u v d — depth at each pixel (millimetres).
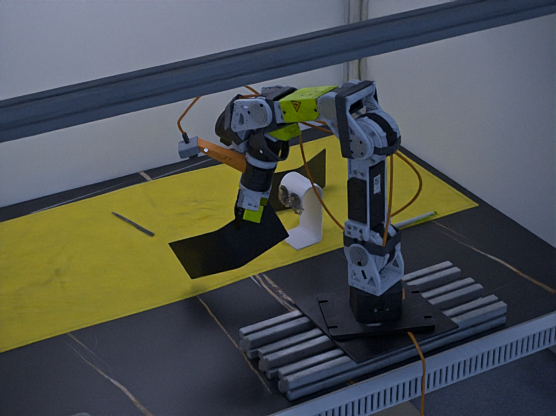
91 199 2615
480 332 2170
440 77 2616
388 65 2782
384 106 2841
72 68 2539
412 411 3028
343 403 2007
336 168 2724
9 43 2448
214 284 2317
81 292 2299
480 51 2471
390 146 1957
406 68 2721
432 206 2567
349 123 1958
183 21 2621
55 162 2611
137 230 2498
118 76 1625
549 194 2392
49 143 2585
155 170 2729
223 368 2088
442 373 2098
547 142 2358
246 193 2151
